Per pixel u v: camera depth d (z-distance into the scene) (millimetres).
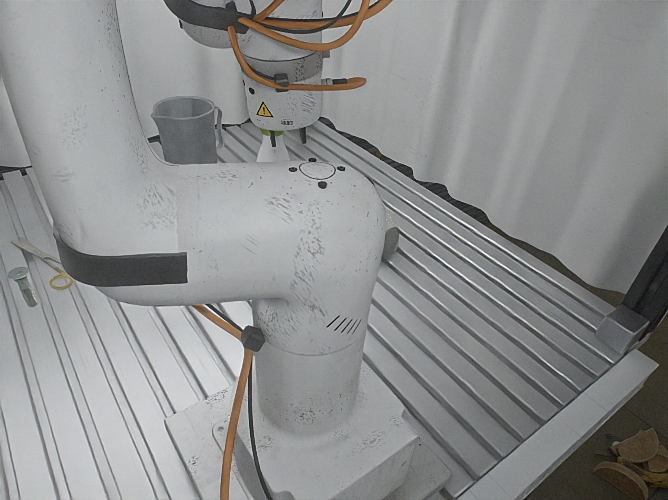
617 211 607
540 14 623
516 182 716
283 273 251
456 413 496
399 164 1662
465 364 543
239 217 239
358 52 915
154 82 899
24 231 686
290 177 254
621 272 643
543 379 533
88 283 232
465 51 730
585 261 667
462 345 566
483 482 439
